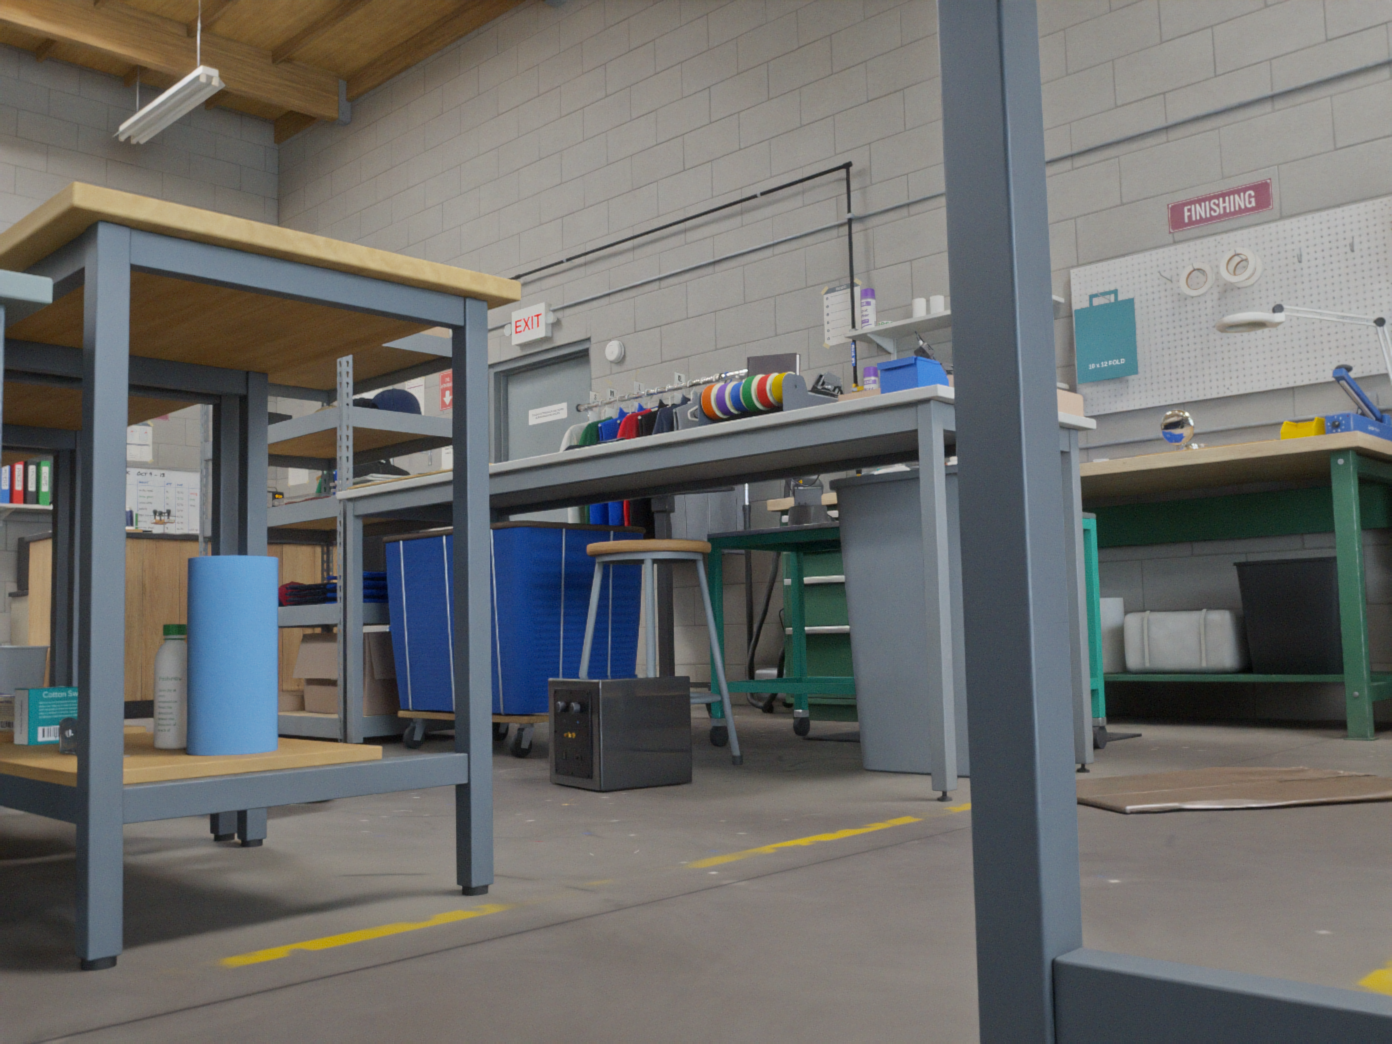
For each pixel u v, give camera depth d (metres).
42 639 6.367
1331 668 4.069
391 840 2.321
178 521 9.200
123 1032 1.192
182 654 1.791
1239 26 4.756
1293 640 4.145
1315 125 4.550
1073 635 3.135
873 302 5.739
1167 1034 0.568
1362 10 4.450
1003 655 0.630
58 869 2.081
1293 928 1.484
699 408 3.199
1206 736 3.987
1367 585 4.367
